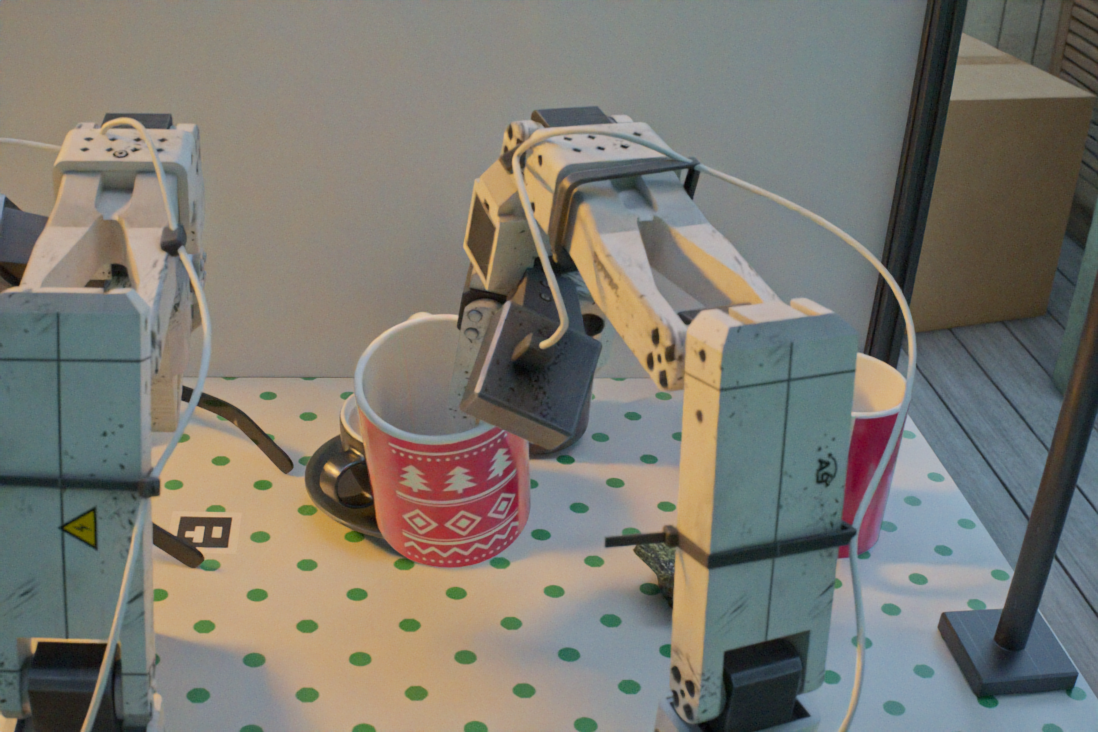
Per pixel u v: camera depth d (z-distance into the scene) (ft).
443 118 2.904
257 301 3.042
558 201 1.728
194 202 1.873
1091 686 6.495
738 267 1.658
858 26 2.921
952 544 2.740
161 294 1.598
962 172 9.307
